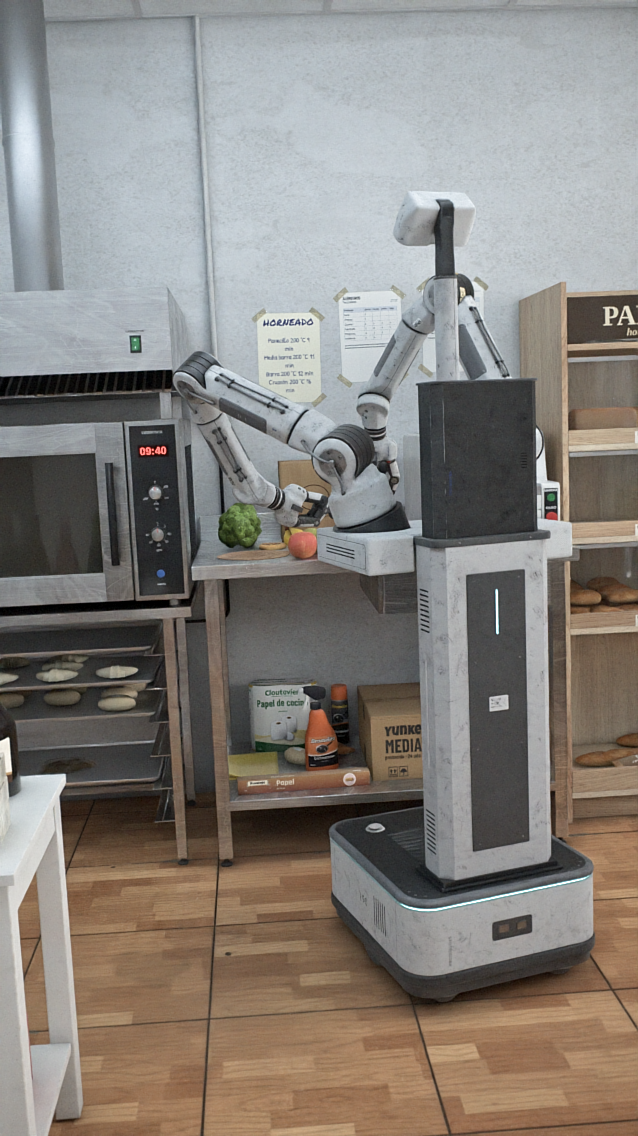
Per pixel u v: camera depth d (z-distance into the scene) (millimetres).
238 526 3403
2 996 1619
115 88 3554
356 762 3509
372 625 3842
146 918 2913
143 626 3610
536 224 3690
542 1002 2414
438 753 2372
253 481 2800
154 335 2826
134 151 3583
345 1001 2454
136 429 3001
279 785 3258
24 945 2790
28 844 1696
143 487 3024
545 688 2426
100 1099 2135
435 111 3622
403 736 3306
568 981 2498
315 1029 2347
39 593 3047
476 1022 2347
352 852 2633
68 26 3520
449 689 2341
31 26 3223
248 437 3729
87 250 3616
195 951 2718
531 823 2450
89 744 3664
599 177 3682
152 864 3271
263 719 3632
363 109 3608
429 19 3582
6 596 3043
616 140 3669
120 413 3693
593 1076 2139
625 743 3857
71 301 2802
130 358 2830
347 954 2669
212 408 2641
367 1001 2450
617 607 3496
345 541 2455
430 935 2352
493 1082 2134
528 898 2421
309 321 3688
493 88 3623
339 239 3659
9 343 2807
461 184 3658
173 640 3163
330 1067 2207
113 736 3841
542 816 2458
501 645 2369
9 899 1602
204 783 3883
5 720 1907
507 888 2399
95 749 3632
